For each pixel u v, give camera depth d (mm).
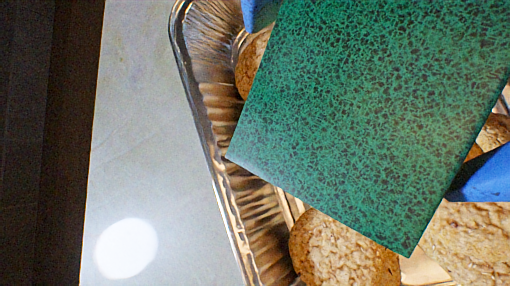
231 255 260
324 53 88
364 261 186
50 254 1654
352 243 191
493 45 68
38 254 1705
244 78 241
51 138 1703
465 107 71
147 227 305
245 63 244
